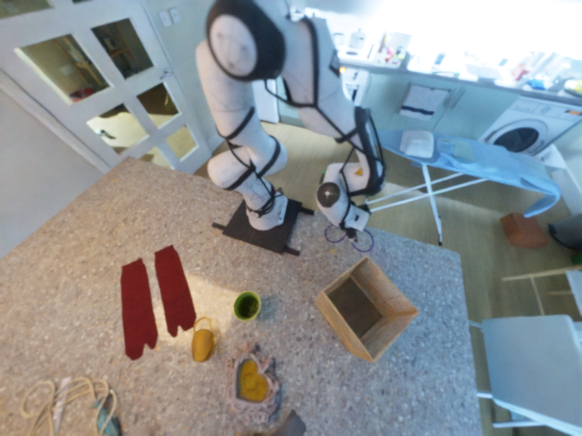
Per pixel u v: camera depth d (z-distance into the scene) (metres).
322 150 2.506
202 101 2.075
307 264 0.788
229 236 0.823
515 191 2.180
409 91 1.882
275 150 0.555
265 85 0.406
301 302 0.708
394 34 1.854
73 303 0.690
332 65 0.322
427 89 1.819
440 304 0.713
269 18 0.262
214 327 0.659
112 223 0.875
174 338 0.639
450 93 1.836
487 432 1.119
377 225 1.893
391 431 0.529
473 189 2.183
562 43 1.696
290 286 0.739
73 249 0.803
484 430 1.123
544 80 1.718
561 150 2.327
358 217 0.583
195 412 0.542
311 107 0.349
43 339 0.628
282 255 0.807
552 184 1.045
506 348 0.819
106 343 0.627
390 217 1.948
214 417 0.538
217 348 0.626
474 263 1.696
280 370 0.599
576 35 1.636
